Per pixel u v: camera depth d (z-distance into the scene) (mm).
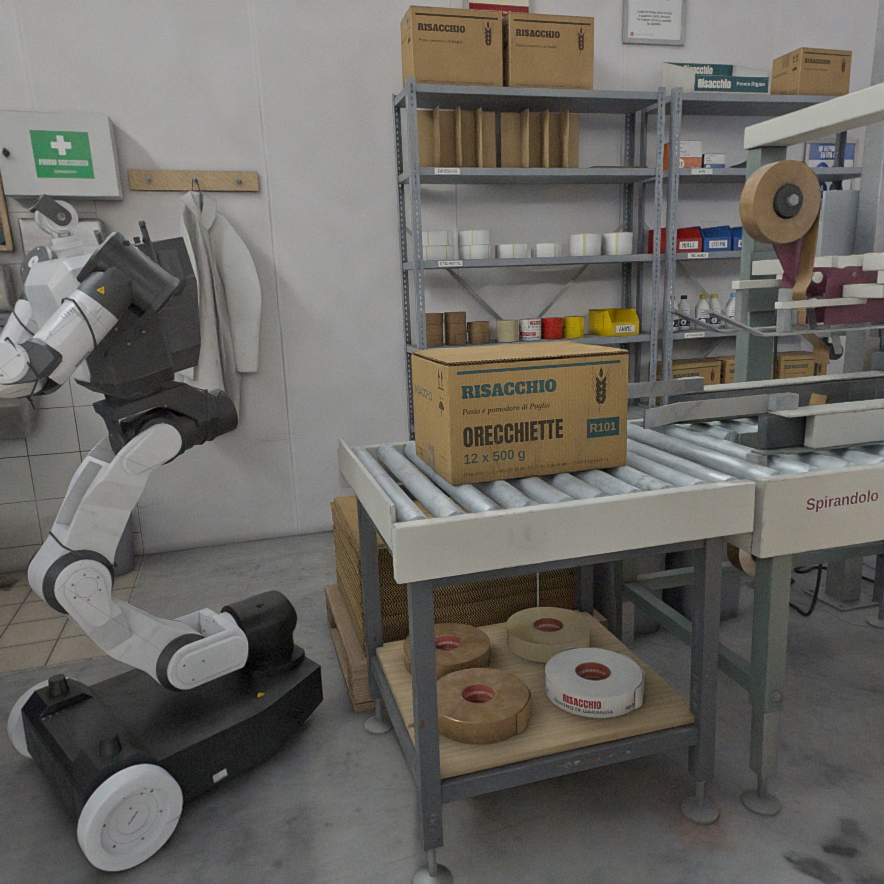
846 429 1639
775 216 1710
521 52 3175
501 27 3131
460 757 1491
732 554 1903
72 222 1527
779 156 2117
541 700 1680
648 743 1566
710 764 1620
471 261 3245
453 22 3072
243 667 1993
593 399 1531
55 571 1582
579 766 1526
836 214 2419
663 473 1543
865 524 1551
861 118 1783
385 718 2024
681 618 1925
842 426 1634
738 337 2253
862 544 2402
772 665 1582
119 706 1857
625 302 3812
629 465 1662
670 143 3424
